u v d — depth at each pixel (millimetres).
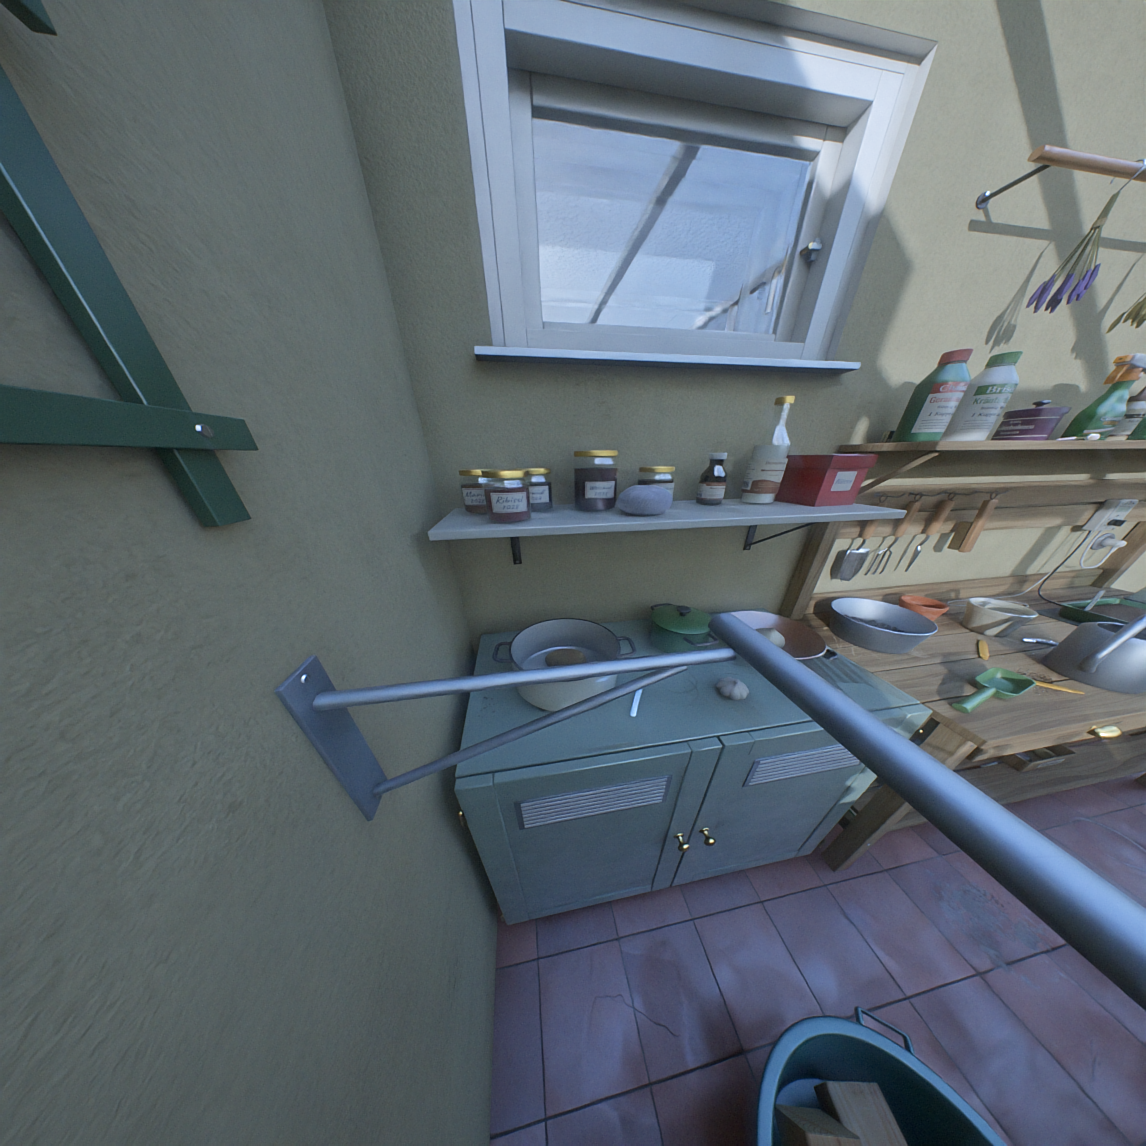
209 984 147
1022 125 525
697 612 774
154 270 155
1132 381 679
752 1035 649
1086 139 549
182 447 142
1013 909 824
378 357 423
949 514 895
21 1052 95
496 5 399
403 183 444
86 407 111
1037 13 466
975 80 490
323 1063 208
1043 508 946
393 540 409
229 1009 154
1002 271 629
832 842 895
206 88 197
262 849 181
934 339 672
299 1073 189
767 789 639
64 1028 104
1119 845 956
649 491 531
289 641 217
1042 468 898
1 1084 91
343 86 398
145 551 140
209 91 199
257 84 243
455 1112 416
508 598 812
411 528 481
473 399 585
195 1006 141
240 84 226
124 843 123
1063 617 957
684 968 734
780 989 704
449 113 421
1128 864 912
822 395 691
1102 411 700
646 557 821
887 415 739
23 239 110
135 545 136
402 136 424
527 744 521
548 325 602
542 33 415
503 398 593
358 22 378
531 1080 604
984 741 558
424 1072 344
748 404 673
